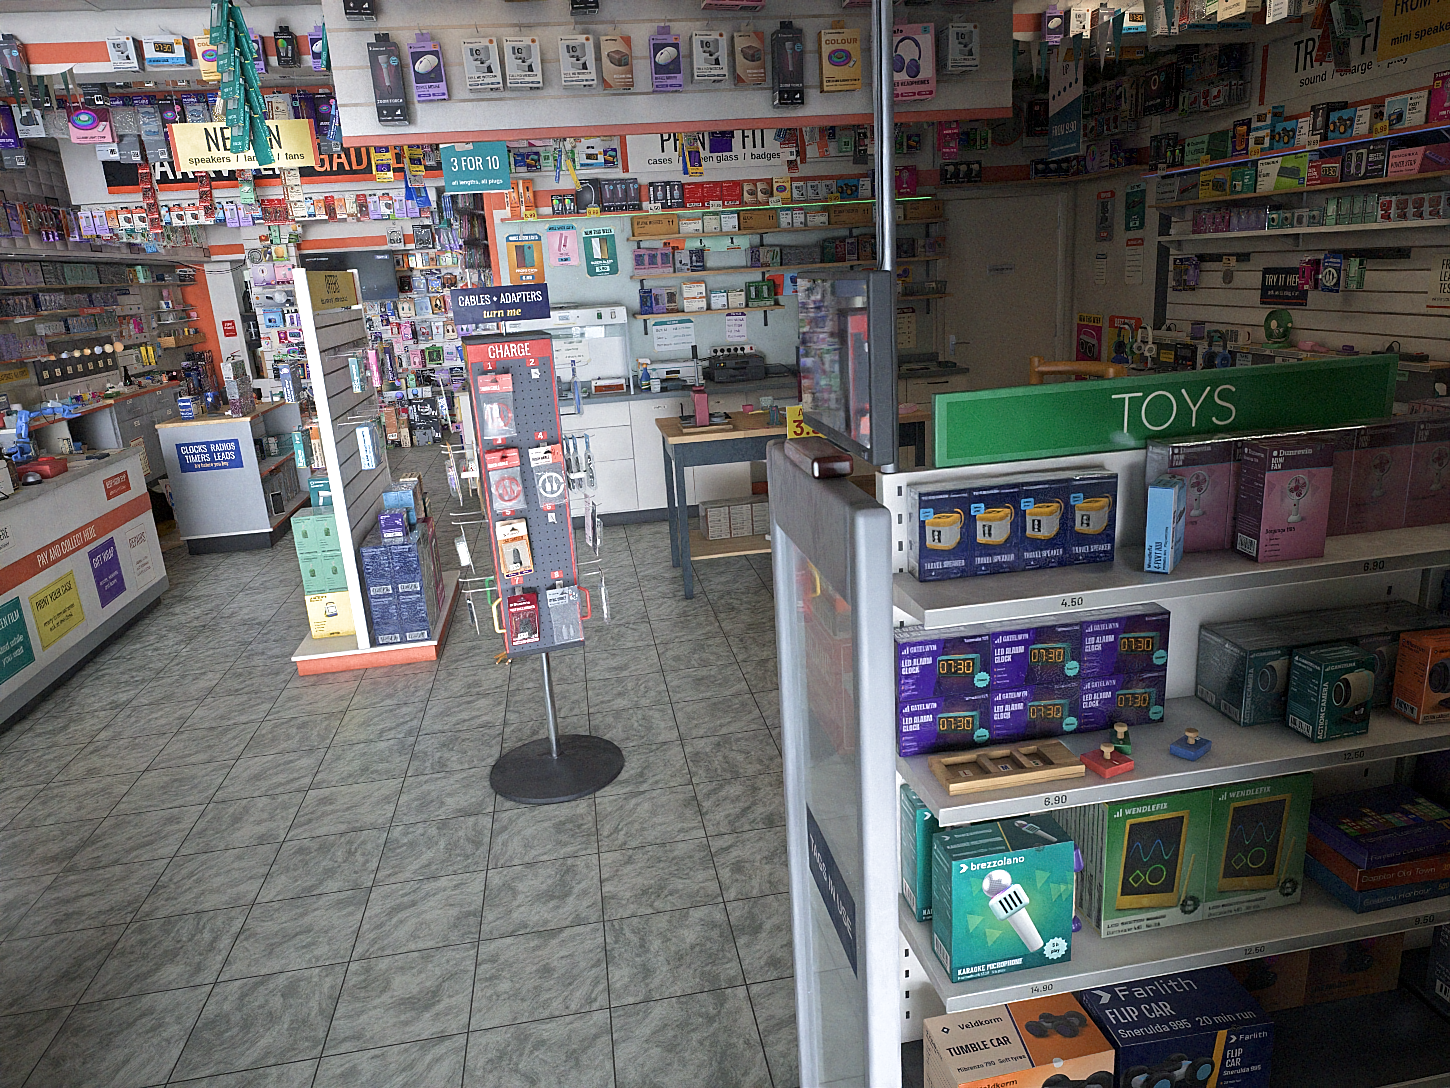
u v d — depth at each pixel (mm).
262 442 7304
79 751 3936
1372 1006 2052
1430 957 2069
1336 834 1822
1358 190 4781
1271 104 5289
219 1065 2282
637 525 6847
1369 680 1711
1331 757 1698
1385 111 4402
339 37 2853
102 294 9467
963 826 1808
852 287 1490
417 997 2458
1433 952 2060
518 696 4183
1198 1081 1823
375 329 12198
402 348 12285
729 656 4463
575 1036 2300
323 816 3331
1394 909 1800
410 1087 2184
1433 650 1723
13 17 4119
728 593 5315
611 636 4800
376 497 5094
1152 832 1733
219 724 4100
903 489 1719
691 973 2480
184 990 2537
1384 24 3041
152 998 2516
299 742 3889
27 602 4337
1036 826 1706
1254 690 1776
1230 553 1745
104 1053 2342
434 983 2504
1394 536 1780
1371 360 1815
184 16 4218
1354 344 4904
